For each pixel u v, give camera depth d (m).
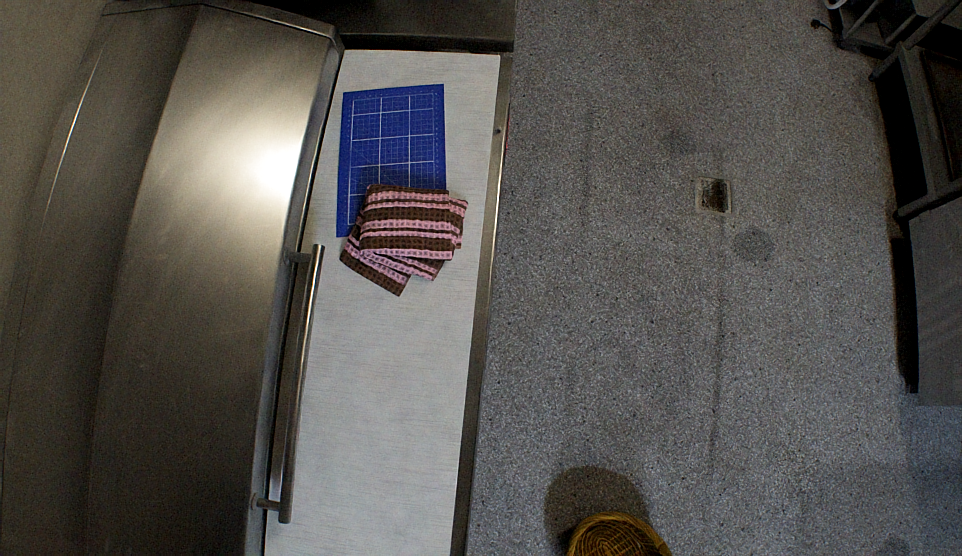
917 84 1.584
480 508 1.556
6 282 0.638
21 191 0.655
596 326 1.679
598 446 1.592
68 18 0.685
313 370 0.762
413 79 0.871
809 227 1.740
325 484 0.723
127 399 0.606
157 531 0.592
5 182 0.619
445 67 0.875
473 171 0.828
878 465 1.533
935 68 1.601
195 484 0.629
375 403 0.750
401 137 0.842
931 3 1.576
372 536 0.705
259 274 0.720
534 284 1.715
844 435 1.565
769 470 1.552
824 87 1.877
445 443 0.735
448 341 0.769
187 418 0.641
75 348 0.602
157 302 0.646
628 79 1.886
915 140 1.820
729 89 1.873
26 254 0.638
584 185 1.790
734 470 1.557
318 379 0.759
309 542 0.703
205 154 0.705
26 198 0.667
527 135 1.837
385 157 0.835
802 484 1.534
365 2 0.915
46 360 0.599
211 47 0.727
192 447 0.637
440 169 0.827
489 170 0.842
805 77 1.888
